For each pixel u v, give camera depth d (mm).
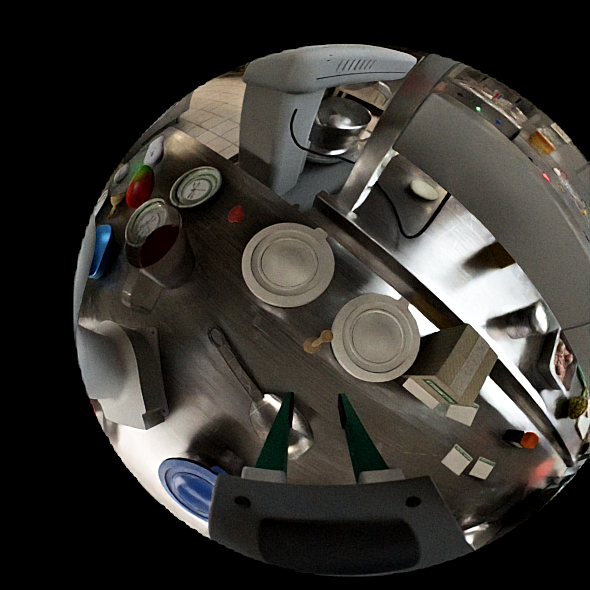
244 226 359
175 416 269
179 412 273
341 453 327
